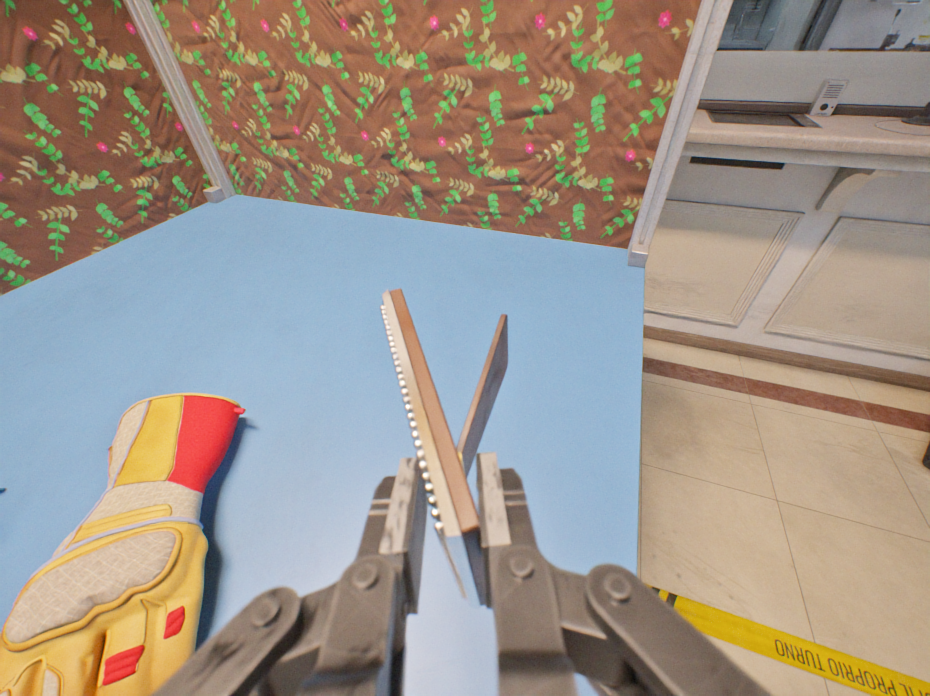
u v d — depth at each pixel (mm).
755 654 981
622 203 823
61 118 821
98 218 919
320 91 893
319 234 978
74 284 820
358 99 874
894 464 1369
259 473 475
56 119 814
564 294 753
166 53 951
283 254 902
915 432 1467
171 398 484
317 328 689
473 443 159
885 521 1221
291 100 933
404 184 976
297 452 496
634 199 810
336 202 1090
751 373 1716
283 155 1047
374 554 89
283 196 1144
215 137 1088
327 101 903
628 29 639
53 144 818
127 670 299
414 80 806
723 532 1207
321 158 1011
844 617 1035
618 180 796
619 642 66
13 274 804
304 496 451
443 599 369
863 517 1232
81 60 831
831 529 1206
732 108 1281
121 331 694
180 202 1088
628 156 761
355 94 869
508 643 65
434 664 333
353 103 884
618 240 879
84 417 547
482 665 332
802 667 959
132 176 965
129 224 982
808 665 961
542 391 565
